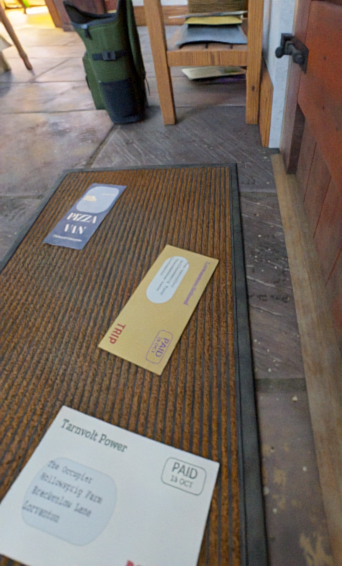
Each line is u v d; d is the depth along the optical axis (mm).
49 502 270
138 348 389
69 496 273
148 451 300
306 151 581
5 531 259
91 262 504
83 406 334
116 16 710
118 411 332
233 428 322
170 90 840
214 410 336
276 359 392
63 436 308
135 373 367
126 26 753
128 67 790
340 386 356
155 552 247
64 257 511
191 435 316
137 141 846
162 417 329
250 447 308
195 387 357
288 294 470
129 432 314
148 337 401
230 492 279
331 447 308
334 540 258
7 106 1093
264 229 578
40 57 1738
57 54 1798
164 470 288
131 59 802
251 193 666
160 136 867
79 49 1908
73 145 838
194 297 453
